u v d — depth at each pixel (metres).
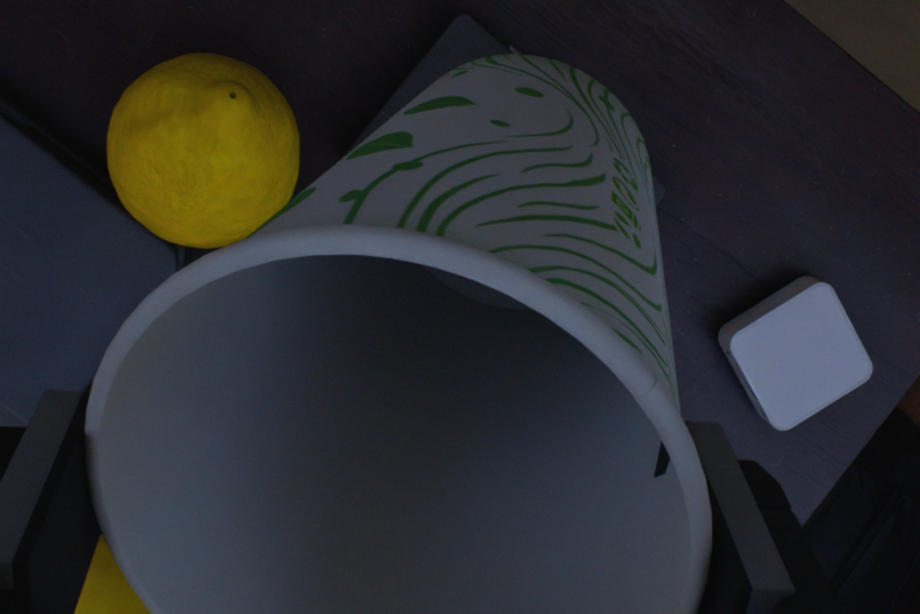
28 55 0.431
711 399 0.494
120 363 0.142
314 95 0.447
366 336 0.222
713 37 0.462
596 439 0.200
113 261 0.427
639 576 0.162
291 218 0.146
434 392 0.223
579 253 0.147
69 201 0.421
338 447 0.202
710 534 0.137
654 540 0.162
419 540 0.194
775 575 0.136
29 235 0.422
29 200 0.419
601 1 0.454
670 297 0.482
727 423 0.497
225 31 0.439
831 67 0.471
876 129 0.479
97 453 0.150
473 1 0.448
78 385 0.435
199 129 0.368
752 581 0.134
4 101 0.419
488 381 0.228
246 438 0.186
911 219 0.489
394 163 0.160
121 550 0.157
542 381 0.225
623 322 0.141
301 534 0.186
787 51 0.467
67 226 0.423
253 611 0.173
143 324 0.138
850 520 1.147
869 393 0.502
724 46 0.464
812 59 0.469
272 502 0.186
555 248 0.143
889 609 1.179
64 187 0.420
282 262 0.194
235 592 0.172
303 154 0.451
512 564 0.187
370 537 0.192
